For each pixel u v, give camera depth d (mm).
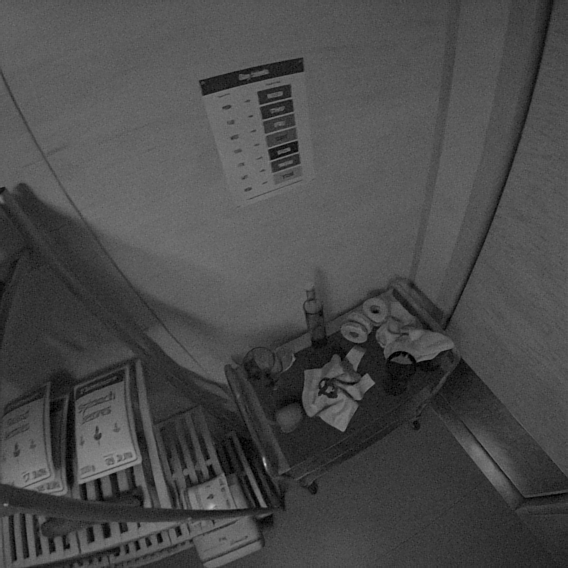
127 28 349
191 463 886
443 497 1211
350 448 1029
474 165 774
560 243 661
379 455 1408
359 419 828
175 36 395
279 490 1306
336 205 821
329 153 702
